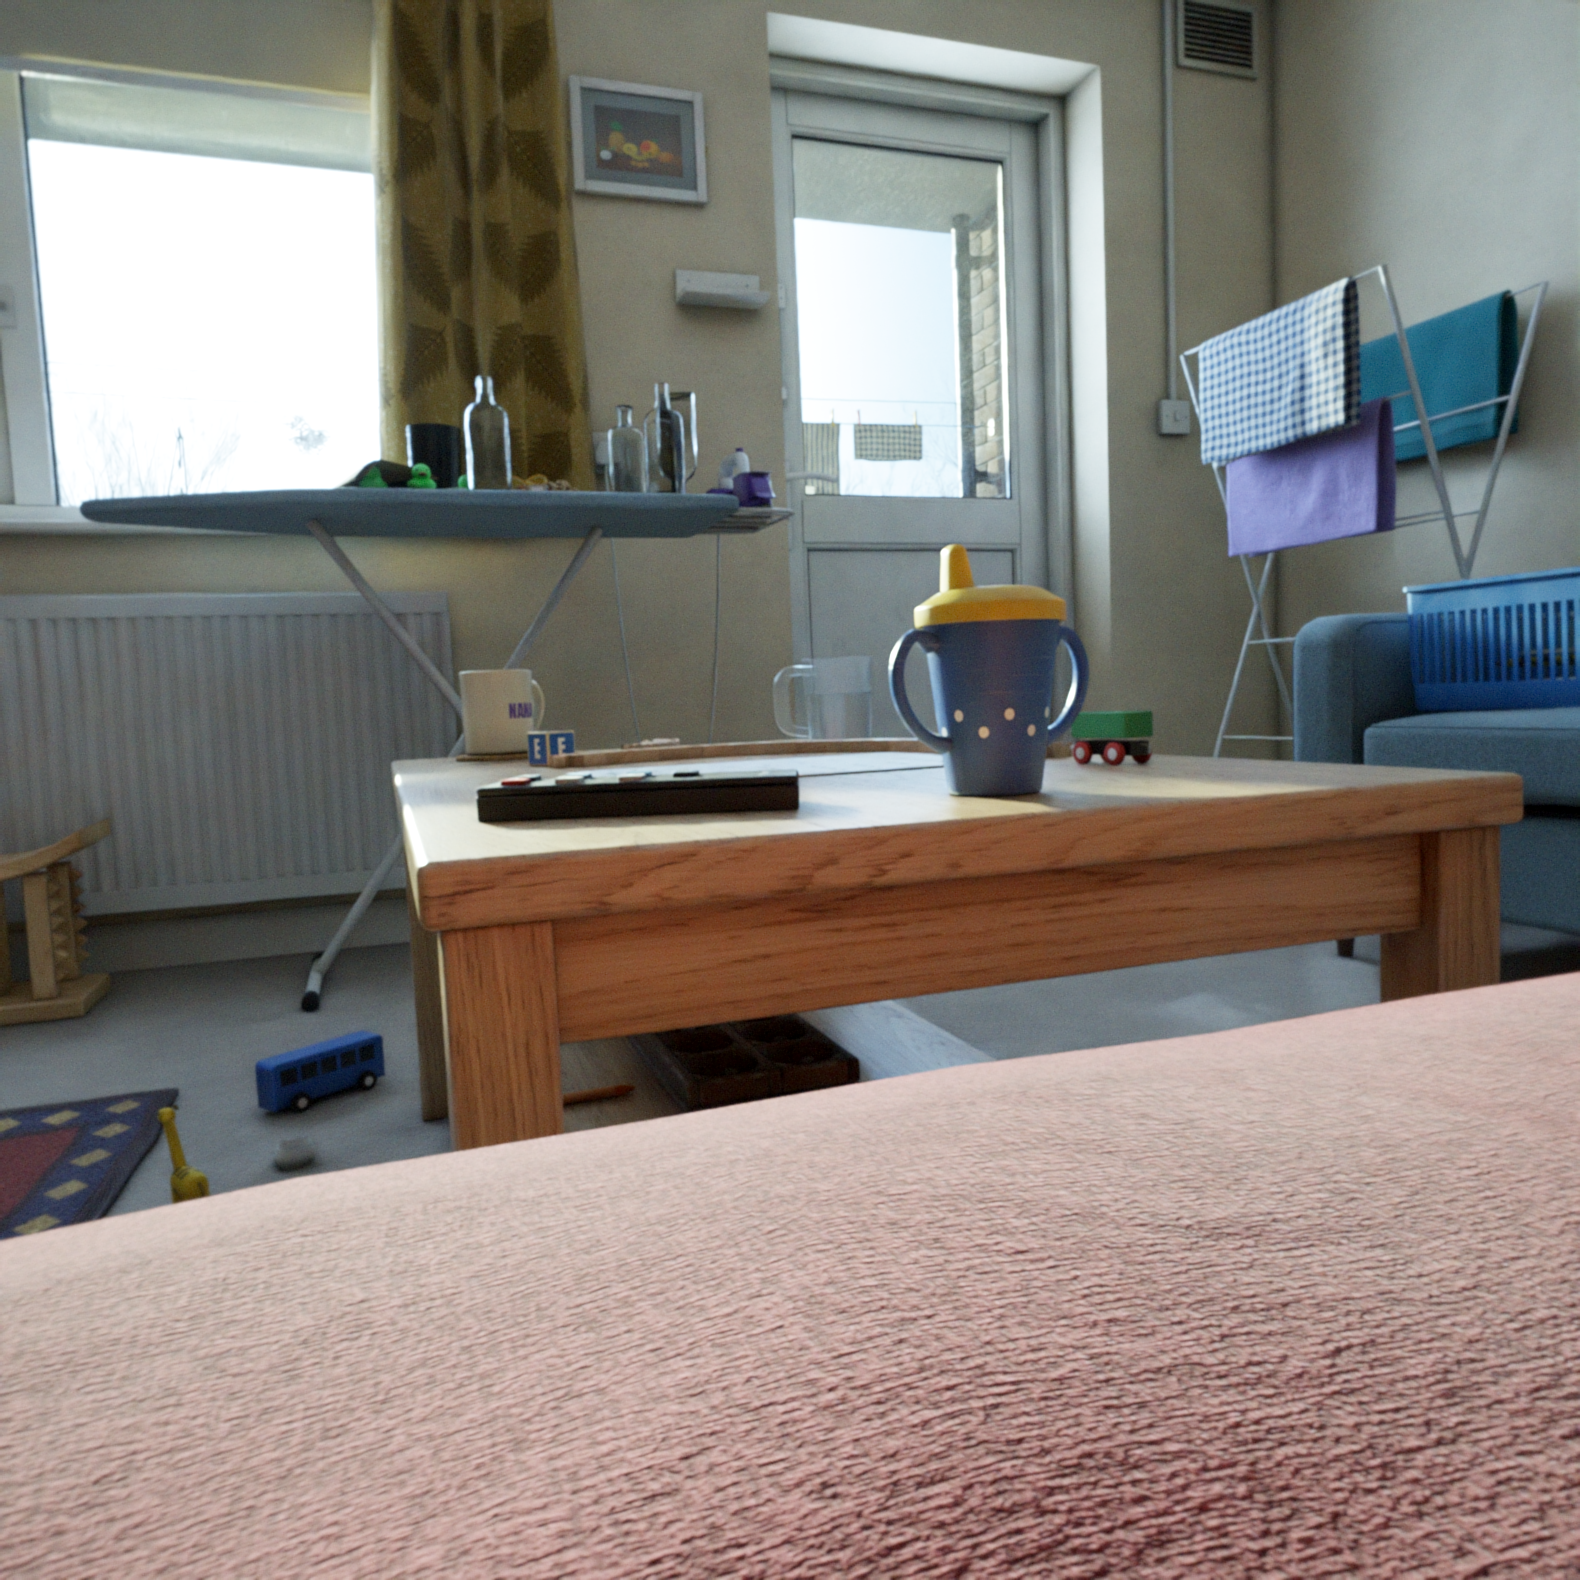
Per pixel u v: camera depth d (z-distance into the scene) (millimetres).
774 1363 86
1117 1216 112
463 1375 90
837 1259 100
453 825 591
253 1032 1866
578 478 2533
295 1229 126
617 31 2596
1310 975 1951
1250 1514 70
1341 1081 162
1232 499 2808
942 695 631
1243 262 3181
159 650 2282
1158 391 3116
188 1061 1721
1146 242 3077
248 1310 108
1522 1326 95
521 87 2485
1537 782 1620
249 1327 105
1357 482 2458
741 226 2715
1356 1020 201
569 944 491
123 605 2256
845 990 535
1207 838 571
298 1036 1832
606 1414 81
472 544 2560
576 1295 102
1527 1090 152
